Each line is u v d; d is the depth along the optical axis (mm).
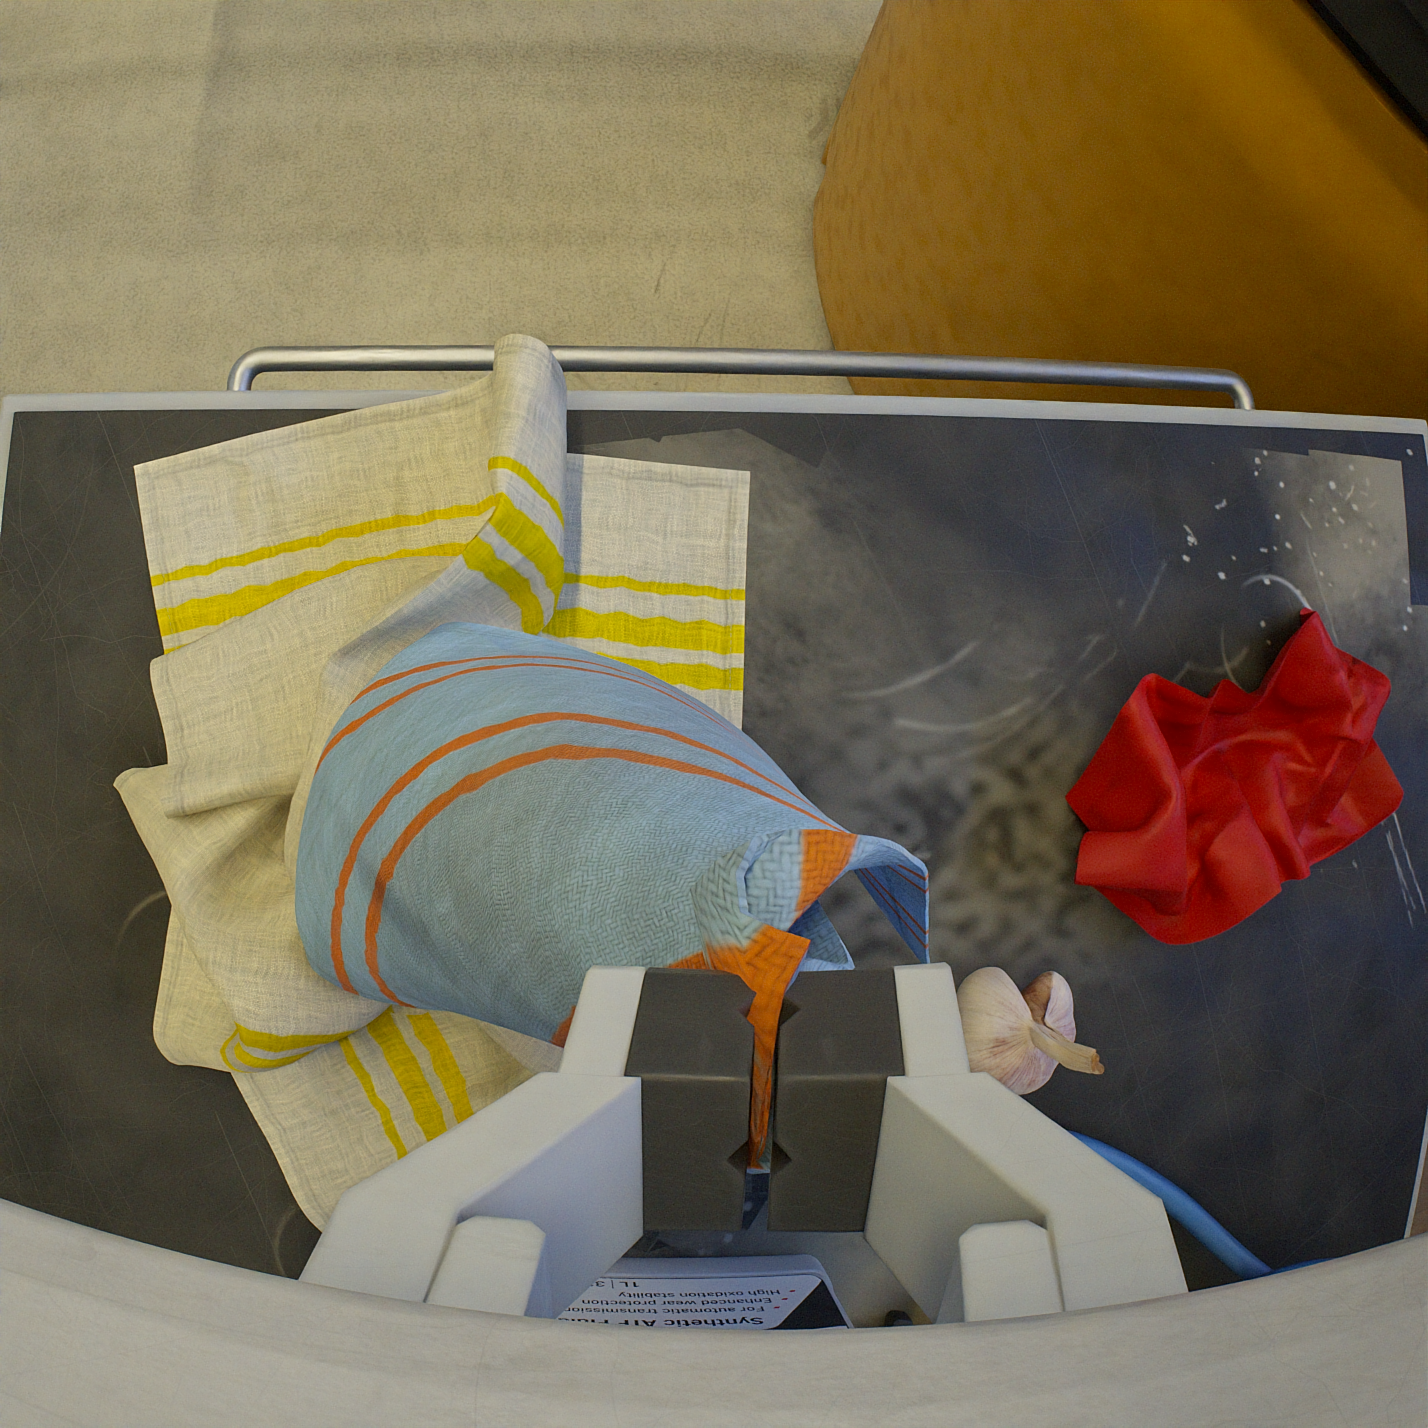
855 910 423
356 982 345
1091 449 463
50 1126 408
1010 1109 66
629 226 1576
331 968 353
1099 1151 377
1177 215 741
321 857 324
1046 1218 54
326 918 327
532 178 1597
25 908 431
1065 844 425
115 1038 418
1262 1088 391
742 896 92
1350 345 675
